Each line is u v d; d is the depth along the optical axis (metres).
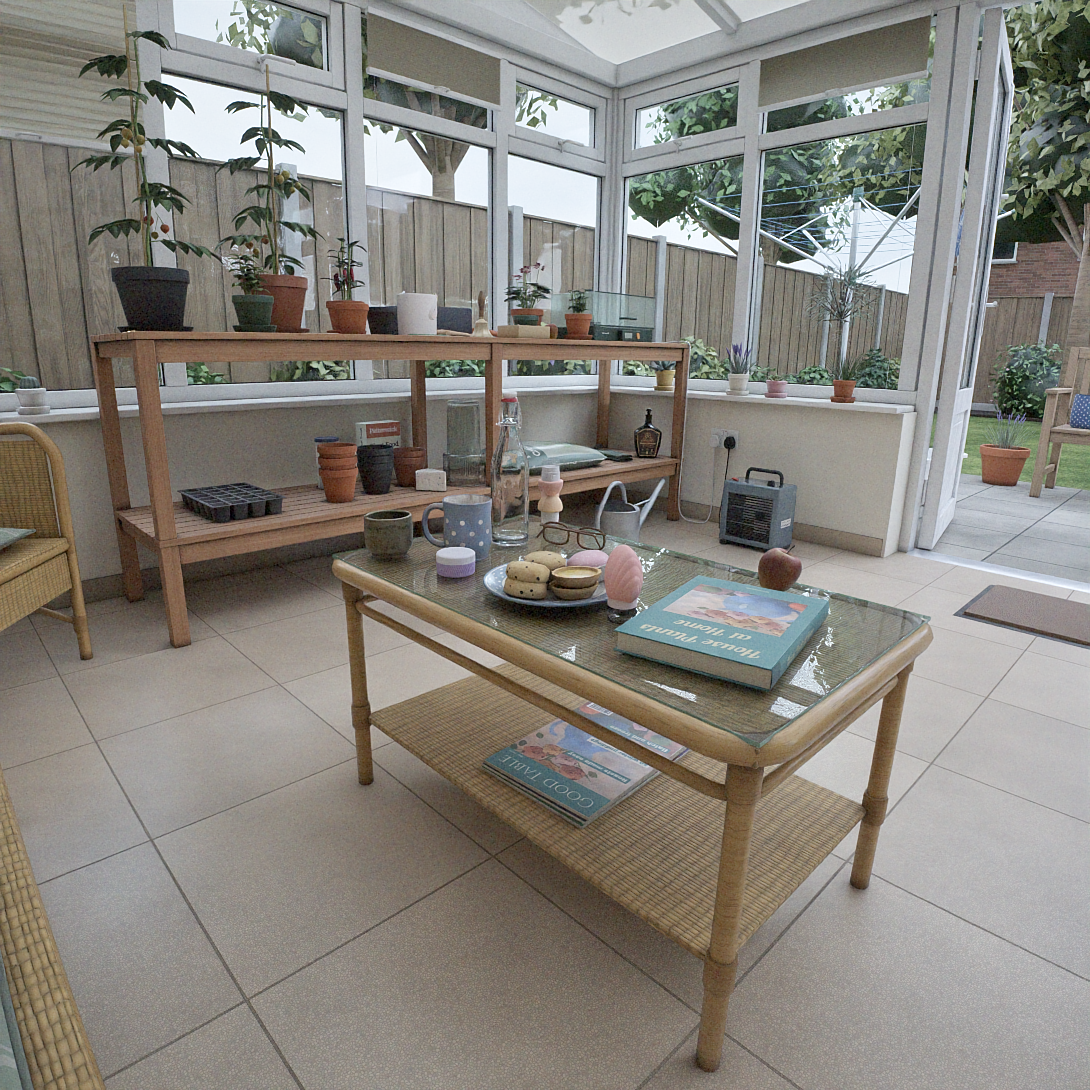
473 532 1.120
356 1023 0.804
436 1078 0.741
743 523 2.898
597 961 0.900
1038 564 2.699
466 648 1.874
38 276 3.306
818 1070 0.749
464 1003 0.836
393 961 0.894
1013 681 1.699
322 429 2.599
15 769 1.278
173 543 1.774
